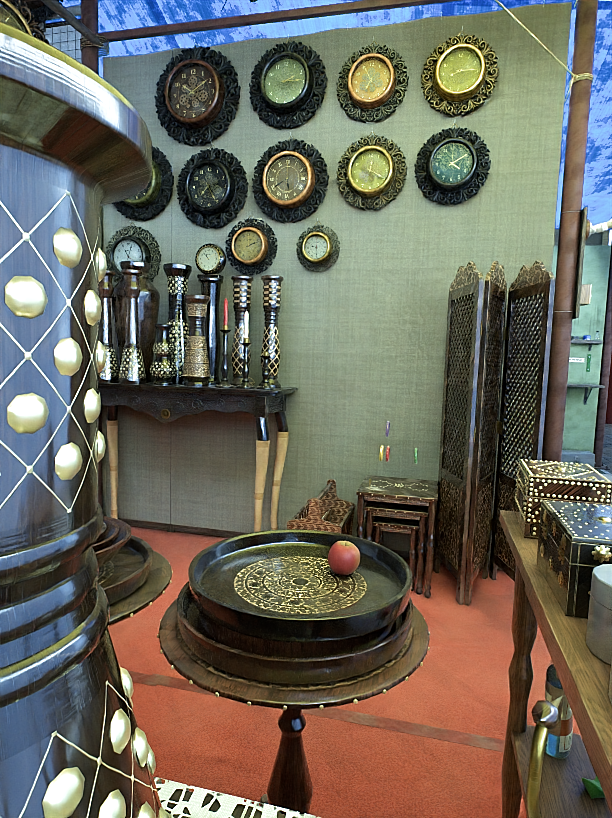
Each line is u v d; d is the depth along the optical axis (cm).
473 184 246.1
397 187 254.3
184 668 77.9
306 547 111.8
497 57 238.3
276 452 277.3
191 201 274.5
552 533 70.2
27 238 15.2
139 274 255.7
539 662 184.4
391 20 274.6
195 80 269.8
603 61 268.9
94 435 19.1
